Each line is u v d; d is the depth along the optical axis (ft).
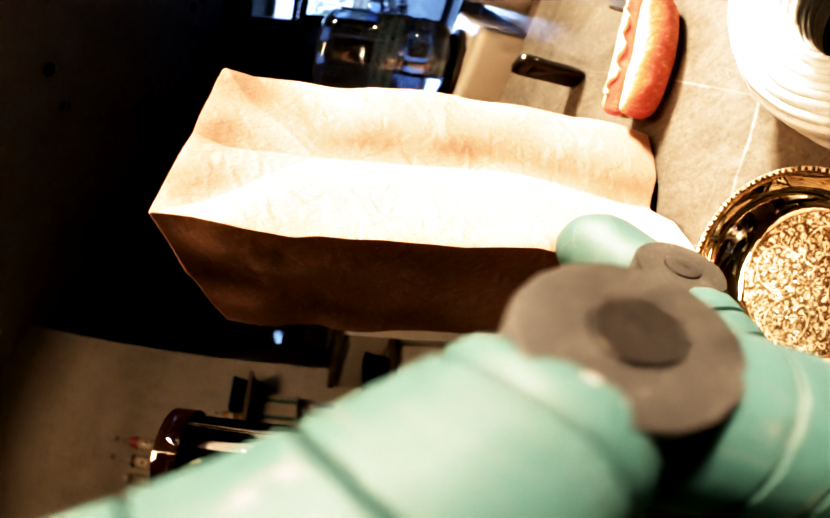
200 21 11.143
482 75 2.604
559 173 0.990
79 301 7.821
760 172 0.718
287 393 6.333
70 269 7.386
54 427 4.595
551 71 1.469
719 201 0.837
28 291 5.879
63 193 6.779
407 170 0.895
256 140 0.855
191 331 16.833
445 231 0.768
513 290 1.033
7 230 5.157
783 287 0.633
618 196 1.021
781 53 0.485
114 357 5.939
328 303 1.115
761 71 0.541
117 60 7.416
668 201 1.018
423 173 0.878
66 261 7.203
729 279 0.762
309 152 0.886
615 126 1.074
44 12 4.402
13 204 5.235
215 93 0.844
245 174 0.799
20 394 4.756
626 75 1.007
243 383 5.811
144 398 5.556
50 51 5.046
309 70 16.123
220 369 6.368
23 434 4.265
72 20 5.253
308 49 15.325
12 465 3.778
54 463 4.138
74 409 4.969
